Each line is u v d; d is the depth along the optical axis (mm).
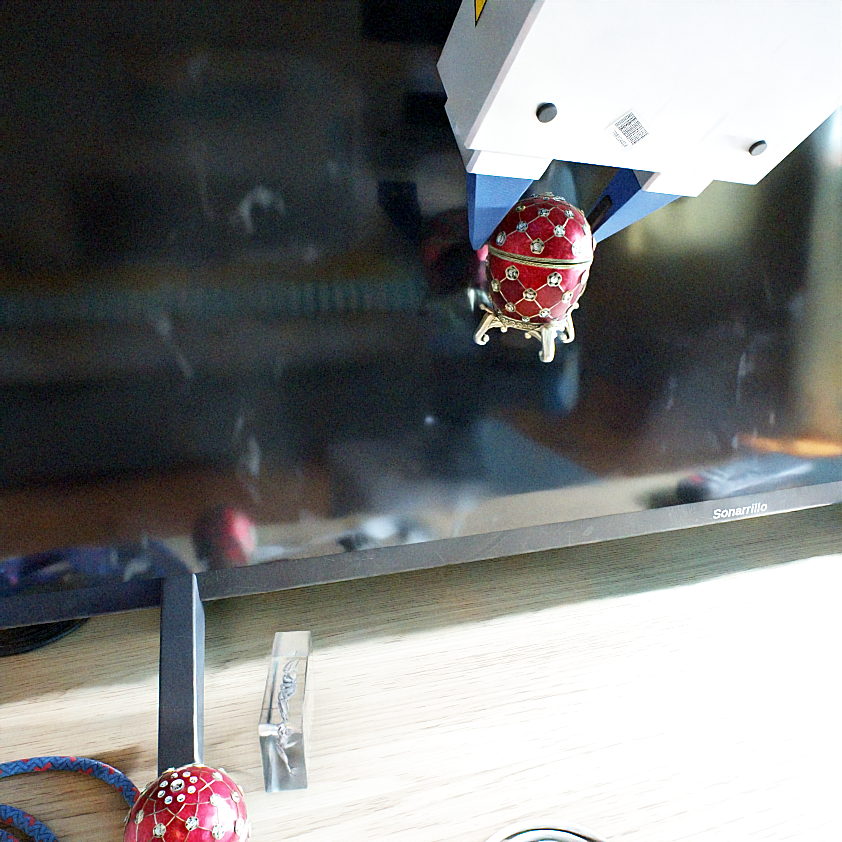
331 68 269
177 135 261
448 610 421
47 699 342
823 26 165
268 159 273
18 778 290
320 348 303
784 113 196
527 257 237
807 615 405
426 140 288
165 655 295
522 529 365
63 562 301
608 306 337
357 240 293
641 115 182
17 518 290
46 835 254
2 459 281
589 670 360
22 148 248
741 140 204
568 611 417
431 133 287
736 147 206
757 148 207
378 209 291
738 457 391
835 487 422
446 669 363
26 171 251
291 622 411
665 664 363
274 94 266
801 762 291
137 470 298
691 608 417
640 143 194
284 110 269
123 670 366
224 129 265
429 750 305
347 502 331
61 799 279
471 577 462
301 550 332
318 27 263
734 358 368
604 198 250
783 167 340
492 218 234
